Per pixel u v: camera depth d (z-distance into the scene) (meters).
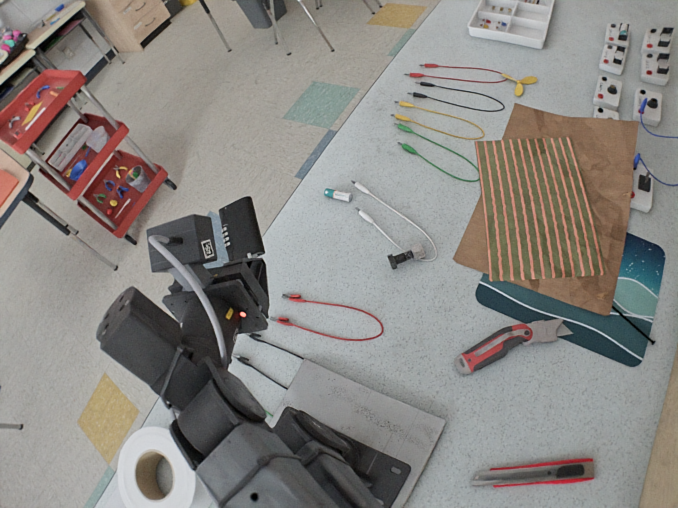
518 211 0.589
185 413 0.280
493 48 0.797
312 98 2.054
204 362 0.324
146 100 2.641
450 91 0.759
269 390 0.565
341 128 0.784
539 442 0.428
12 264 2.248
